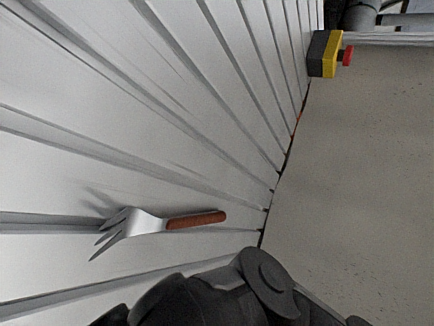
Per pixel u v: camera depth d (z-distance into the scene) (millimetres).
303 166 575
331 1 2917
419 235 435
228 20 227
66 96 121
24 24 100
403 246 443
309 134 572
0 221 120
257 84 322
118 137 154
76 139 143
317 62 498
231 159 331
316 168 563
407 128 500
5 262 116
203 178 260
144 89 164
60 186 130
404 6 3457
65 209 135
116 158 171
